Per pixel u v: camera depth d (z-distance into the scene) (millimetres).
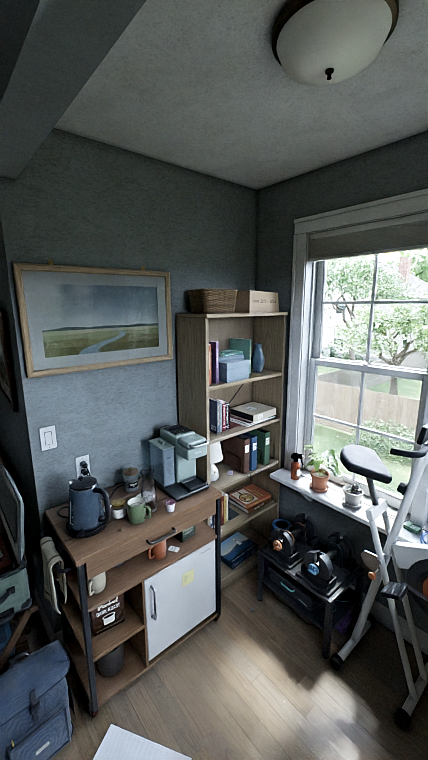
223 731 1494
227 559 2318
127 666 1681
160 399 2028
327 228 1911
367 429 1998
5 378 1756
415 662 1775
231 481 2122
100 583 1480
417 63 1081
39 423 1606
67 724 1412
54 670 1372
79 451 1755
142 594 1584
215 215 2076
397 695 1626
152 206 1802
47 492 1682
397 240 1667
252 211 2267
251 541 2493
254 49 1017
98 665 1638
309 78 998
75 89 816
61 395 1652
